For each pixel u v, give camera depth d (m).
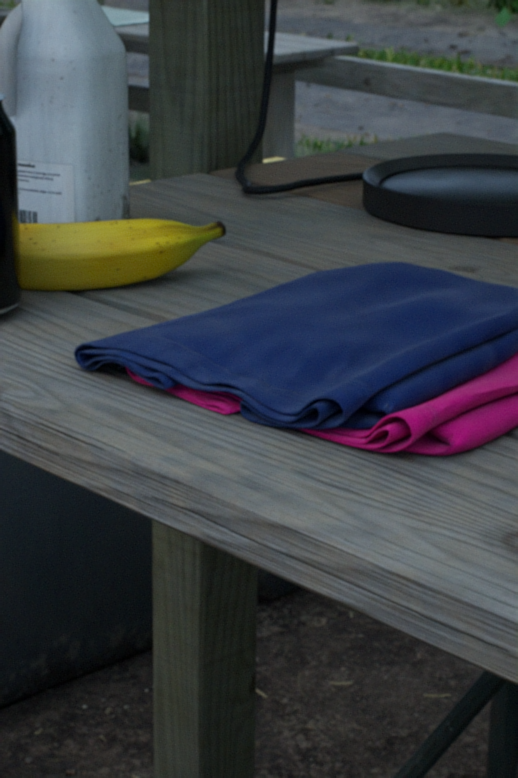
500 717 1.484
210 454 0.726
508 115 4.306
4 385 0.810
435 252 1.072
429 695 2.042
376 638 2.188
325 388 0.773
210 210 1.179
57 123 1.022
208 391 0.790
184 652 1.504
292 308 0.867
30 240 0.963
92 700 2.025
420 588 0.614
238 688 1.531
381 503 0.676
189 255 0.990
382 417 0.745
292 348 0.814
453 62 7.281
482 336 0.799
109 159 1.048
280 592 2.288
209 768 1.530
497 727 1.488
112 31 1.043
